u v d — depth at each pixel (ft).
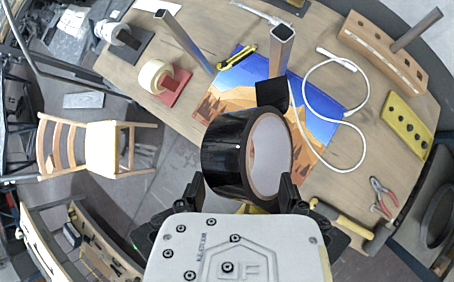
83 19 3.648
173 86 1.670
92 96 5.522
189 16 1.775
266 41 1.594
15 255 5.220
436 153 1.421
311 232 0.298
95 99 5.476
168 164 4.927
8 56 7.163
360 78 1.386
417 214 1.499
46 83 6.799
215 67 1.709
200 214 0.363
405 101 1.248
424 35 0.738
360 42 1.215
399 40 0.875
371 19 1.174
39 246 2.817
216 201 4.631
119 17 2.485
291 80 1.547
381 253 3.473
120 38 1.564
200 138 1.746
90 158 3.658
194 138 1.759
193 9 1.765
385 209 1.279
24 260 5.998
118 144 3.650
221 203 4.602
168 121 1.821
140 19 1.934
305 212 0.400
